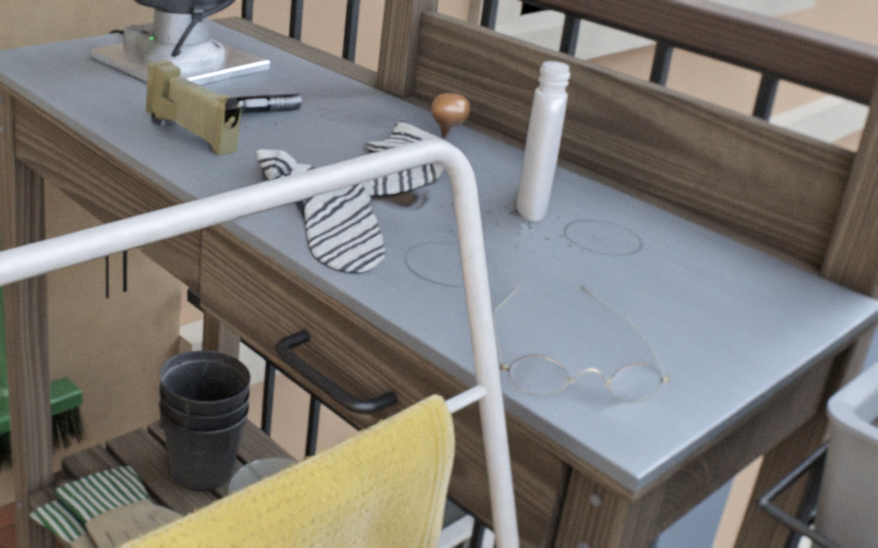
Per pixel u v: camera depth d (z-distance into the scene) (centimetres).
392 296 76.3
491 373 57.0
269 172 92.1
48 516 141.2
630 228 89.5
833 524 52.2
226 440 145.2
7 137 125.8
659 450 60.8
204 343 163.5
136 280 174.2
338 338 80.3
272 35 139.2
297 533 48.0
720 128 89.5
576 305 76.5
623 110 97.1
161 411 148.0
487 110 110.6
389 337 73.7
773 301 78.5
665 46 100.6
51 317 165.6
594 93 99.4
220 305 93.0
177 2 119.0
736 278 81.8
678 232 89.2
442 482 54.7
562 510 66.4
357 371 79.2
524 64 105.4
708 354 71.0
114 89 115.2
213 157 98.8
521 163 102.0
